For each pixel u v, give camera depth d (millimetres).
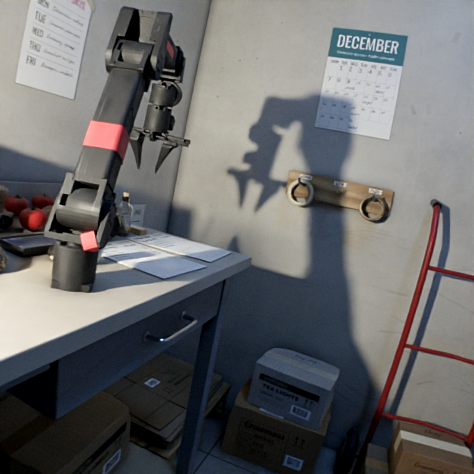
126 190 1407
